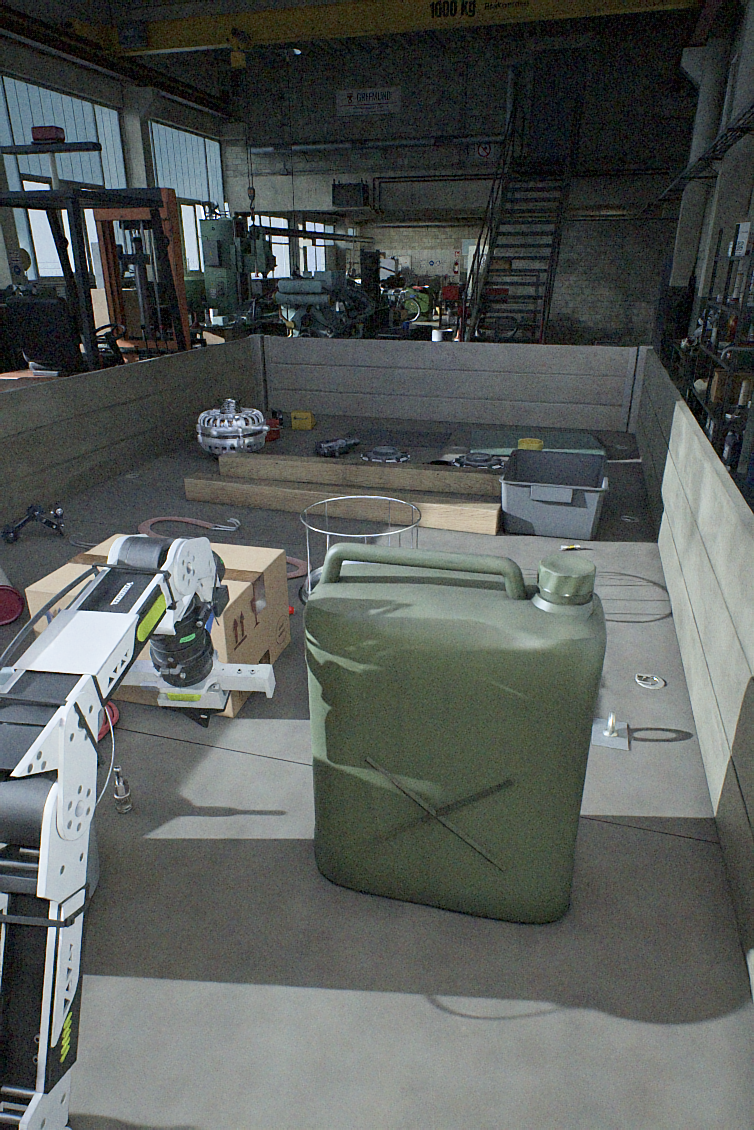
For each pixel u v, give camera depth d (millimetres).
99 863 951
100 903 925
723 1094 712
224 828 1047
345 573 870
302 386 3854
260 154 16792
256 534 2174
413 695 793
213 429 2847
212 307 15641
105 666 539
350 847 910
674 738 1243
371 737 831
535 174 15390
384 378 3712
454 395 3645
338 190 16110
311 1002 801
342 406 3835
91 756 528
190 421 3264
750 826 893
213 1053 750
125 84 13146
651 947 865
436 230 26411
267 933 884
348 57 15521
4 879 492
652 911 913
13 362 10563
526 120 15055
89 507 2414
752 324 6474
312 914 909
